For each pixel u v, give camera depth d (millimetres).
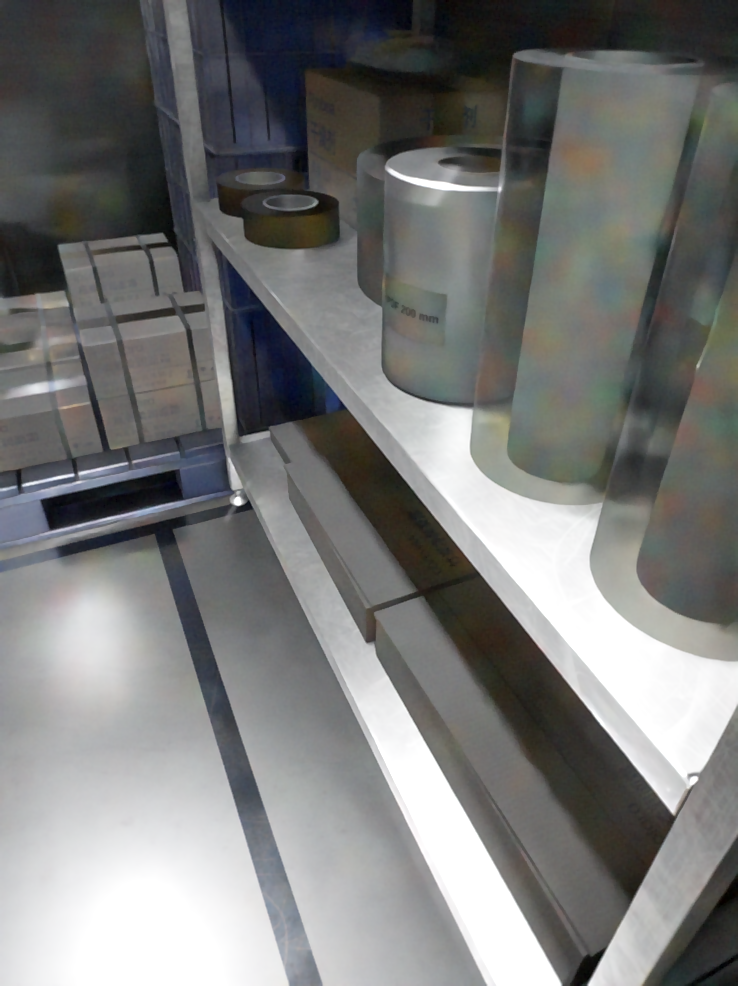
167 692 1232
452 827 875
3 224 2073
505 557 515
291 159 1324
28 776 1103
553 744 852
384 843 1028
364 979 890
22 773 1107
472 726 871
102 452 1557
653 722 405
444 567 1120
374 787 1097
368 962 906
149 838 1028
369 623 1082
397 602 1080
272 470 1478
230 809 1065
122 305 1575
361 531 1189
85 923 937
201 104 1291
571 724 874
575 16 1028
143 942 920
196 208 1236
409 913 953
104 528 1581
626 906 707
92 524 1576
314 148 1210
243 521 1608
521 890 778
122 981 885
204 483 1638
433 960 908
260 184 1165
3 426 1436
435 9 1351
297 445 1487
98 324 1491
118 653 1299
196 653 1301
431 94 979
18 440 1465
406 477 638
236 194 1149
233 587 1440
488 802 806
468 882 823
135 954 909
